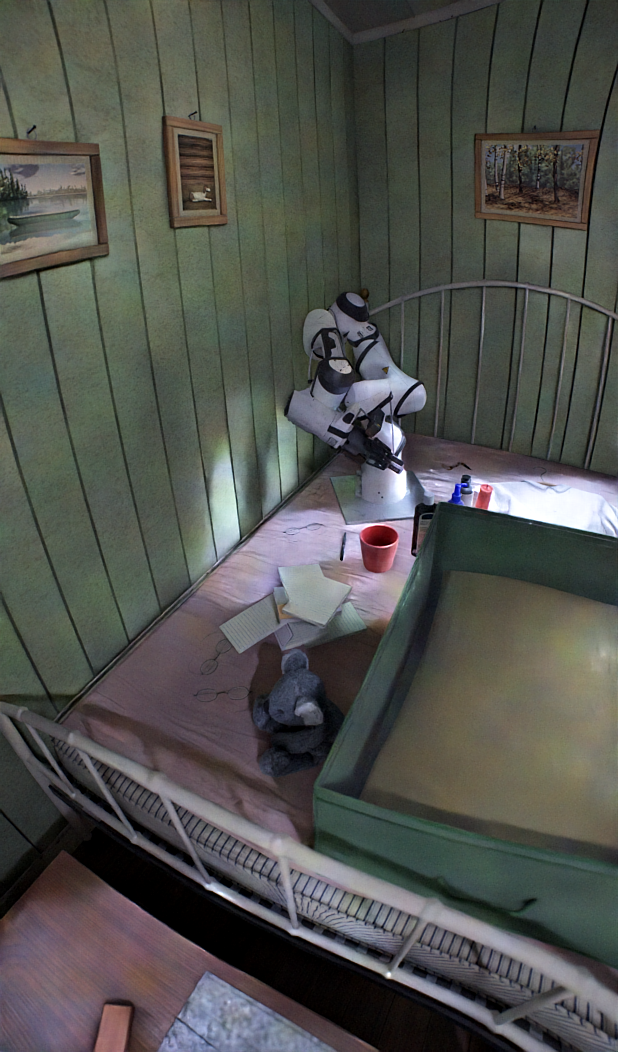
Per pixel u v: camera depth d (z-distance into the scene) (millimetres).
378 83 1508
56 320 868
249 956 981
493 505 1531
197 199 1070
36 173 695
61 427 955
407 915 654
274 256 1444
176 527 1369
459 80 1384
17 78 625
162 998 586
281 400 1702
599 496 1562
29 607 981
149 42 800
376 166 1712
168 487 1301
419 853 556
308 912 723
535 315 1744
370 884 432
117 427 1103
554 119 1319
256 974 942
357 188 1808
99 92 749
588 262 1523
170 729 978
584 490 1692
